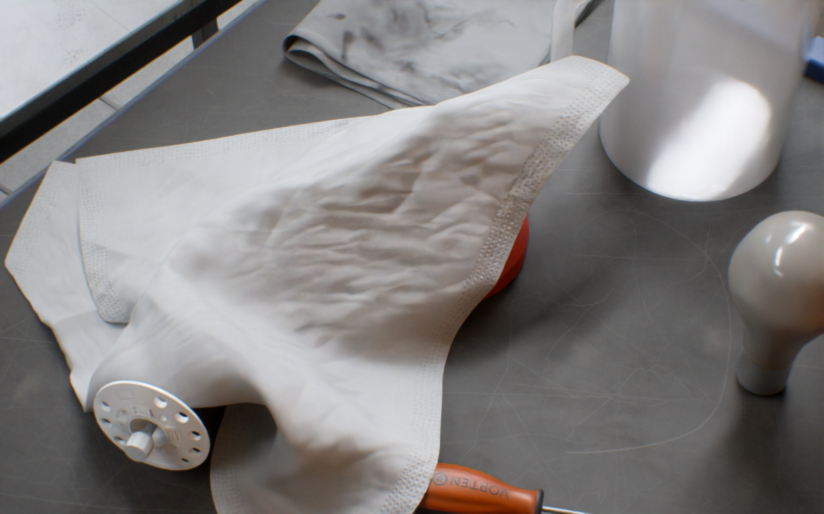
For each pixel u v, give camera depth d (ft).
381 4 3.004
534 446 2.451
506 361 2.551
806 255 2.207
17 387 2.528
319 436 2.282
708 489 2.401
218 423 2.482
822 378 2.525
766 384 2.468
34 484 2.417
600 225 2.727
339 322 2.502
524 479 2.415
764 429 2.467
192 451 2.373
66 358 2.542
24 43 3.593
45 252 2.693
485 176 2.466
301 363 2.419
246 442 2.441
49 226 2.731
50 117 3.571
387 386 2.475
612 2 3.077
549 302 2.624
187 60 3.004
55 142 6.822
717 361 2.547
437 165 2.451
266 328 2.474
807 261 2.205
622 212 2.745
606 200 2.762
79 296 2.612
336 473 2.314
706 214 2.740
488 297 2.632
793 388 2.514
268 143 2.844
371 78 2.924
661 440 2.456
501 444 2.454
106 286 2.607
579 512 2.326
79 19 3.640
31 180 2.958
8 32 3.616
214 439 2.464
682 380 2.525
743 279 2.265
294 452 2.279
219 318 2.356
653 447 2.448
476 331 2.589
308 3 3.083
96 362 2.541
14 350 2.573
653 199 2.762
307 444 2.276
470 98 2.443
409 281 2.489
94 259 2.655
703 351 2.560
